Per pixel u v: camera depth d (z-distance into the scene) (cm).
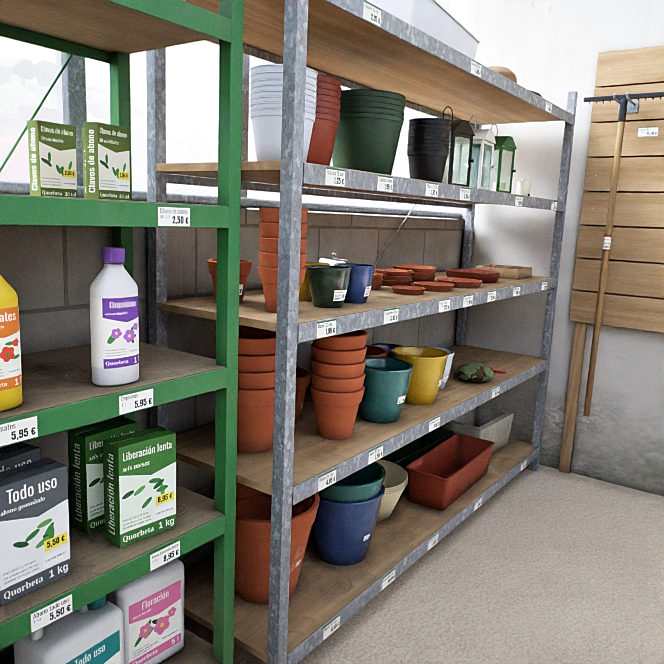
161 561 127.5
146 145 171.6
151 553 125.0
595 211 284.2
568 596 205.5
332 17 151.9
